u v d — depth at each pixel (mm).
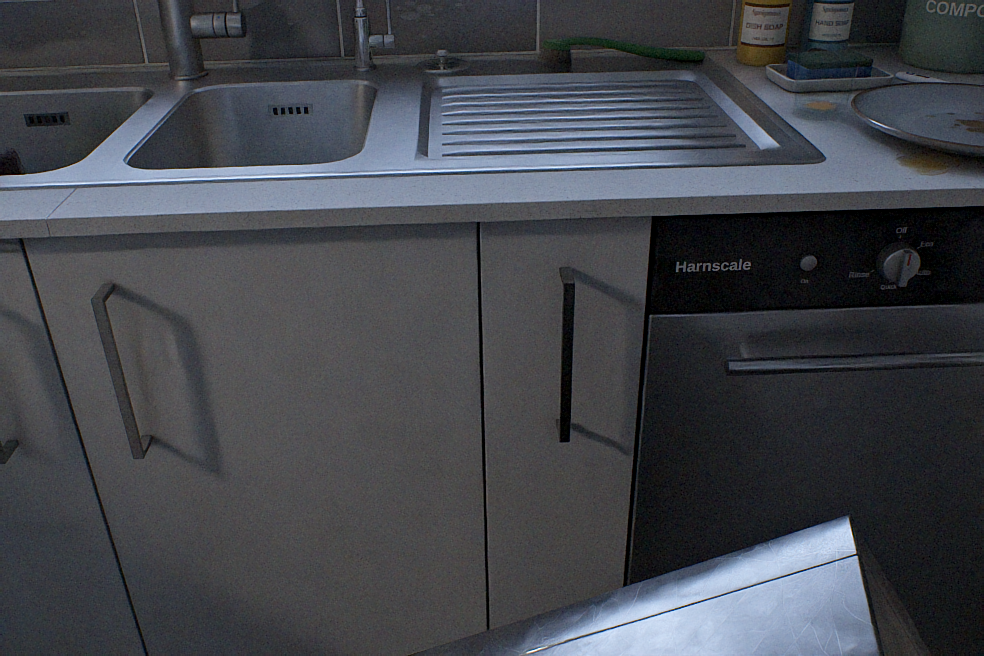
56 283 889
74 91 1249
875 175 891
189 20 1249
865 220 888
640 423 1006
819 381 986
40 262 877
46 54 1357
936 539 1113
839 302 934
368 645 1162
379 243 882
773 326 948
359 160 952
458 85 1256
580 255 898
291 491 1031
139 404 963
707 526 1085
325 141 1292
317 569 1093
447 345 943
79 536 1052
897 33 1396
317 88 1260
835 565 452
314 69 1318
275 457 1006
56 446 986
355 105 1270
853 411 1008
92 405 962
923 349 971
